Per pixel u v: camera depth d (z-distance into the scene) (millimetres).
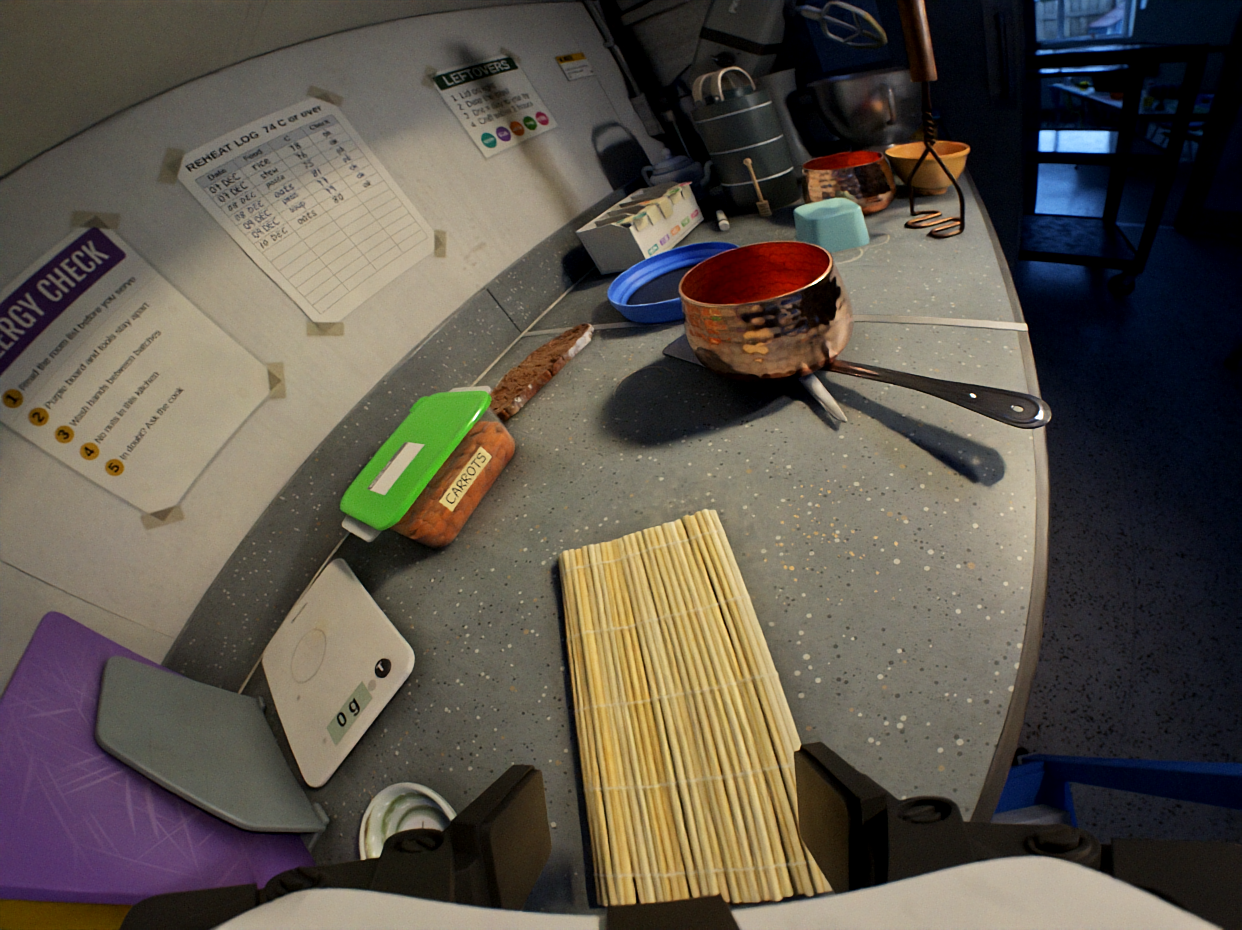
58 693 144
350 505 356
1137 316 971
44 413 207
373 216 421
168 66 167
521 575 315
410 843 52
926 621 179
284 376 397
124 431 271
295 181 337
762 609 225
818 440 282
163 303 276
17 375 182
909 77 388
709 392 362
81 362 227
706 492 295
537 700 241
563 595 278
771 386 336
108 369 249
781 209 589
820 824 65
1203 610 480
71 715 140
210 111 237
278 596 403
